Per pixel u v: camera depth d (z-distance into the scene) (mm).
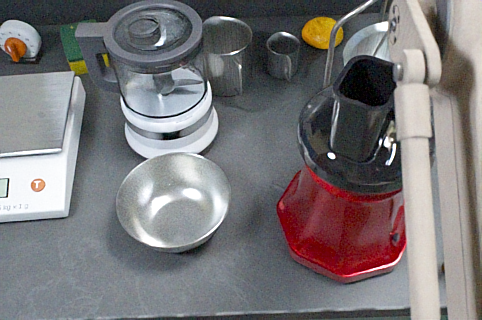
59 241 729
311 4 1003
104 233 735
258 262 701
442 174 369
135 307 667
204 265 701
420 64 290
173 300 672
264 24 1012
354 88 537
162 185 762
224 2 995
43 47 986
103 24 693
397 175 529
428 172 289
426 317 275
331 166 537
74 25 967
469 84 321
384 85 519
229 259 705
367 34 843
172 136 754
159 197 760
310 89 900
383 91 525
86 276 696
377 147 518
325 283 680
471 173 320
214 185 743
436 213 741
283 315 666
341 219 612
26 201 735
